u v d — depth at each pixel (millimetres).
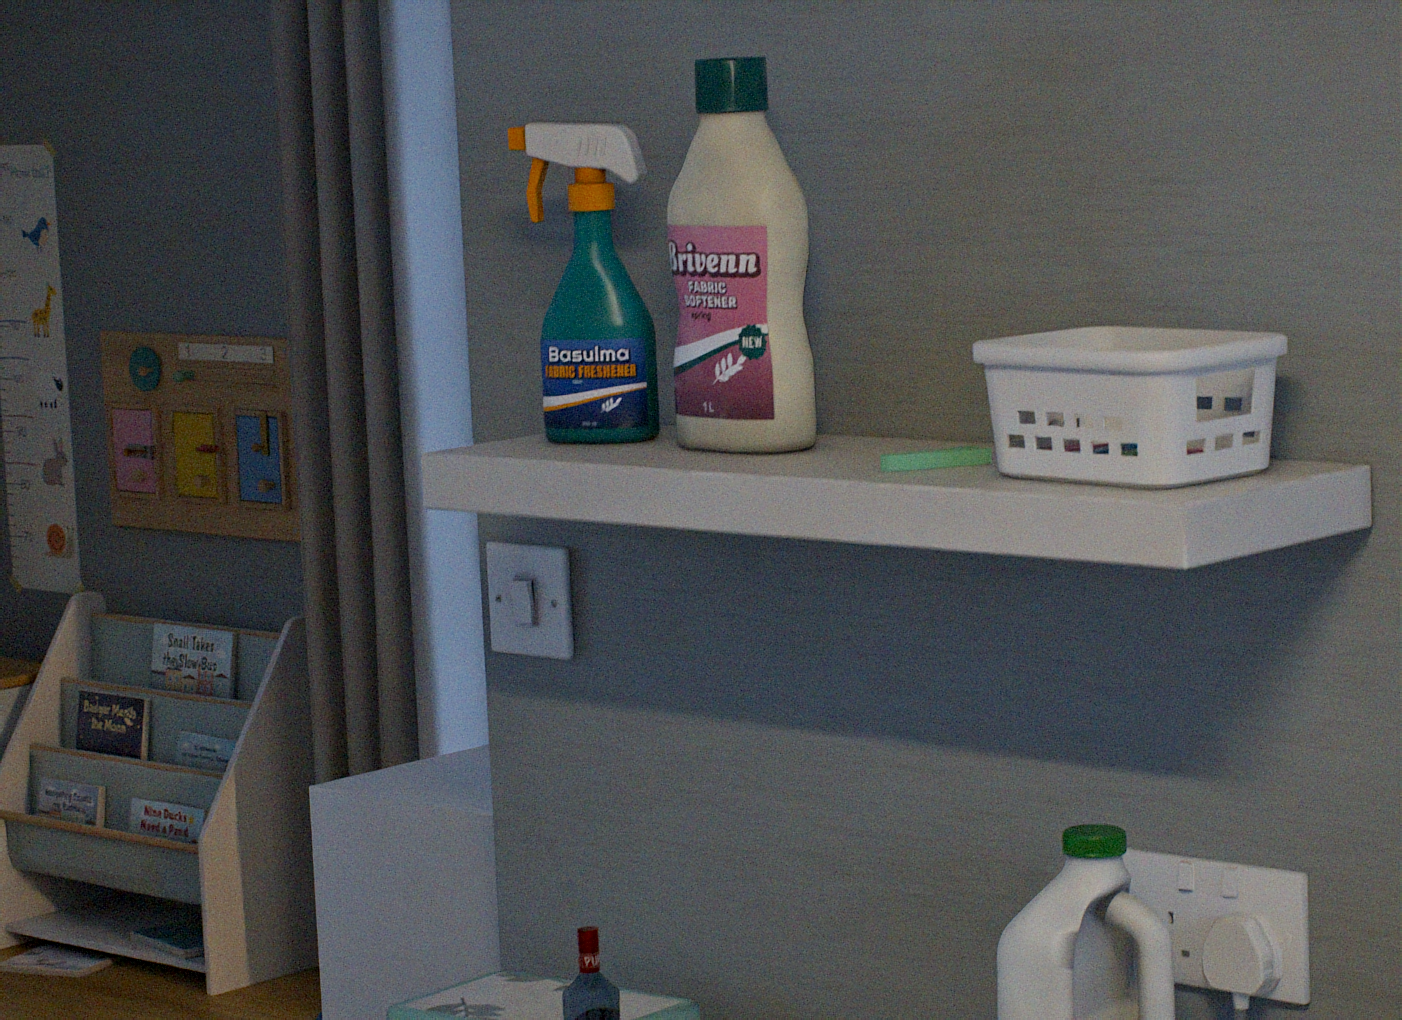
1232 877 2528
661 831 2897
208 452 6947
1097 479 2375
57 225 7214
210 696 6870
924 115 2639
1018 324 2607
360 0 6314
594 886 2954
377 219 6364
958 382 2648
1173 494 2322
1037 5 2562
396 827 3237
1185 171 2498
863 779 2753
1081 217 2559
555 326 2727
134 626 7107
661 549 2861
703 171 2628
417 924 3234
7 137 7284
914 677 2708
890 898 2749
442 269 6361
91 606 7194
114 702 7011
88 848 6918
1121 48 2520
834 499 2468
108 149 7084
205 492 6967
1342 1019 2497
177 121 6942
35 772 7096
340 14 6401
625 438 2722
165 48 6939
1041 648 2628
